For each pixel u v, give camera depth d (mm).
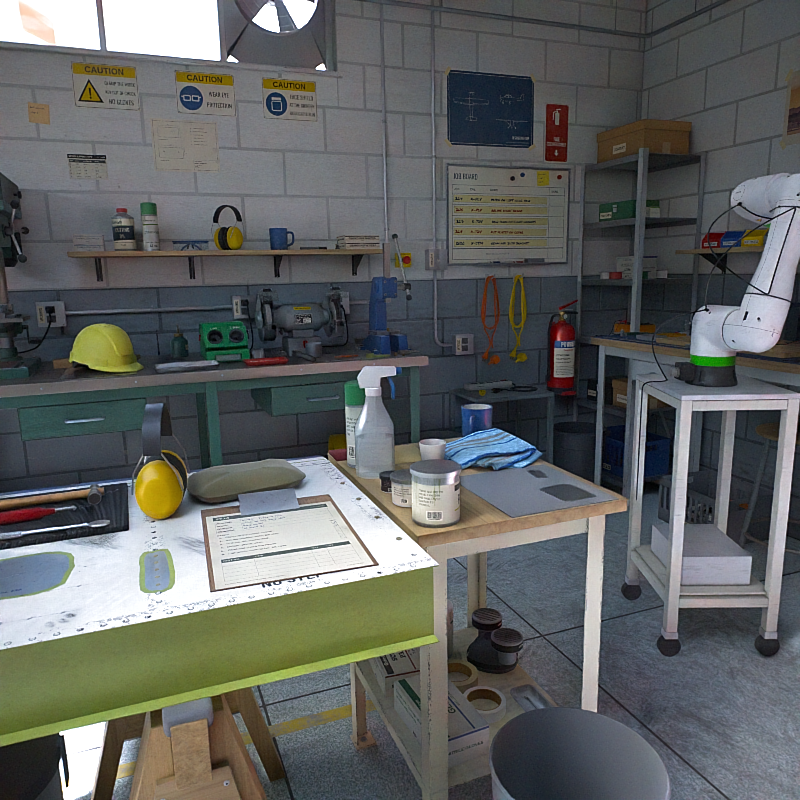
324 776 1668
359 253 3040
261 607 866
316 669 892
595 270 3767
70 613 816
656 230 3666
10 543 1014
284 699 1973
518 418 3719
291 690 2014
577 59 3493
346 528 1060
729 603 2099
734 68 3113
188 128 2870
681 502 2036
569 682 2025
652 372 2842
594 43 3512
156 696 835
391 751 1750
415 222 3325
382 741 1787
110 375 2358
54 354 2838
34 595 864
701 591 2119
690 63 3348
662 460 3615
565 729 1301
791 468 2006
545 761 1310
